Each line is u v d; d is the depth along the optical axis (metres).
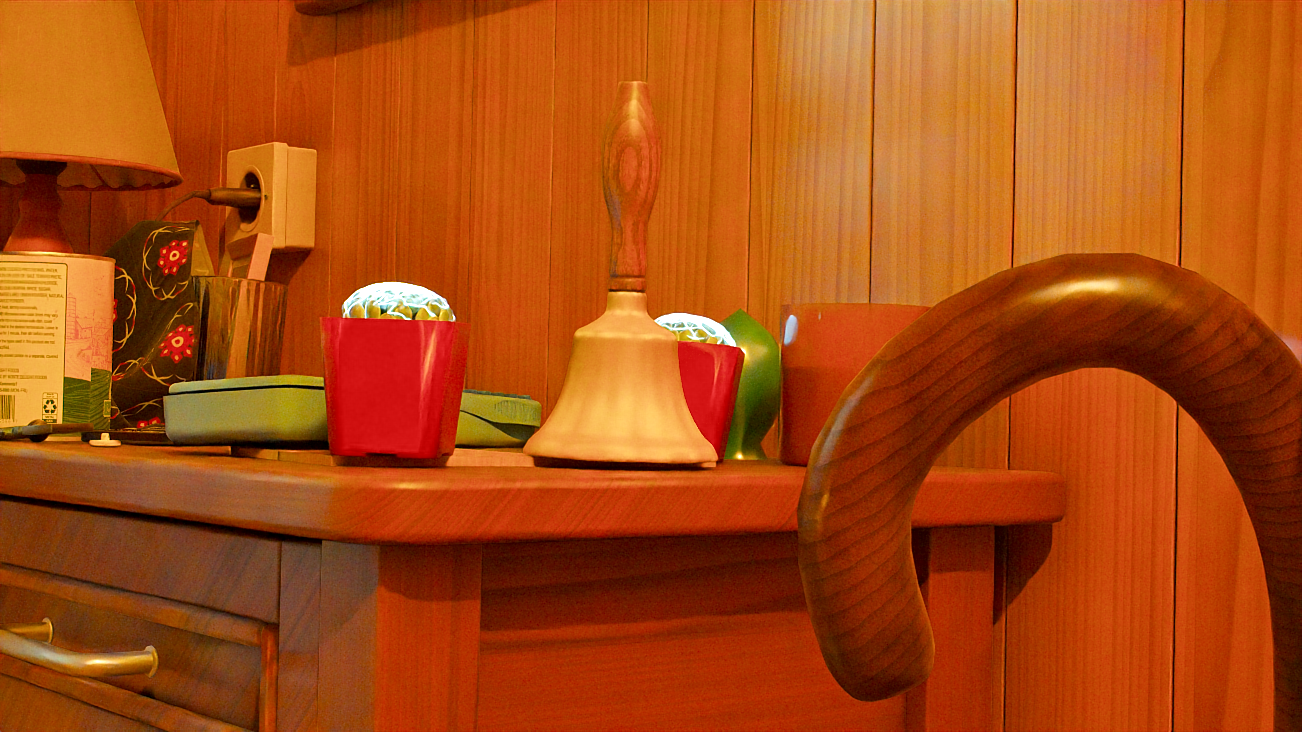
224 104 1.585
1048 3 0.897
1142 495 0.846
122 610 0.838
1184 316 0.372
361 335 0.727
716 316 1.079
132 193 1.728
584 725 0.738
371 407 0.729
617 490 0.703
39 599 0.941
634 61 1.147
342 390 0.730
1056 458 0.884
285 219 1.437
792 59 1.036
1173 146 0.839
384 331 0.726
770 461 0.934
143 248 1.245
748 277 1.061
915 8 0.964
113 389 1.176
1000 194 0.916
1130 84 0.858
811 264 1.019
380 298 0.736
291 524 0.681
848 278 0.997
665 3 1.125
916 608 0.392
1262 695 0.795
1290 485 0.381
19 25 1.405
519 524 0.676
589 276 1.176
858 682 0.392
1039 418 0.893
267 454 0.801
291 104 1.491
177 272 1.220
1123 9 0.862
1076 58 0.883
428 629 0.679
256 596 0.744
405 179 1.353
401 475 0.662
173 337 1.196
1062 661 0.878
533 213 1.226
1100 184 0.869
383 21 1.384
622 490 0.705
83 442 1.003
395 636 0.670
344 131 1.424
